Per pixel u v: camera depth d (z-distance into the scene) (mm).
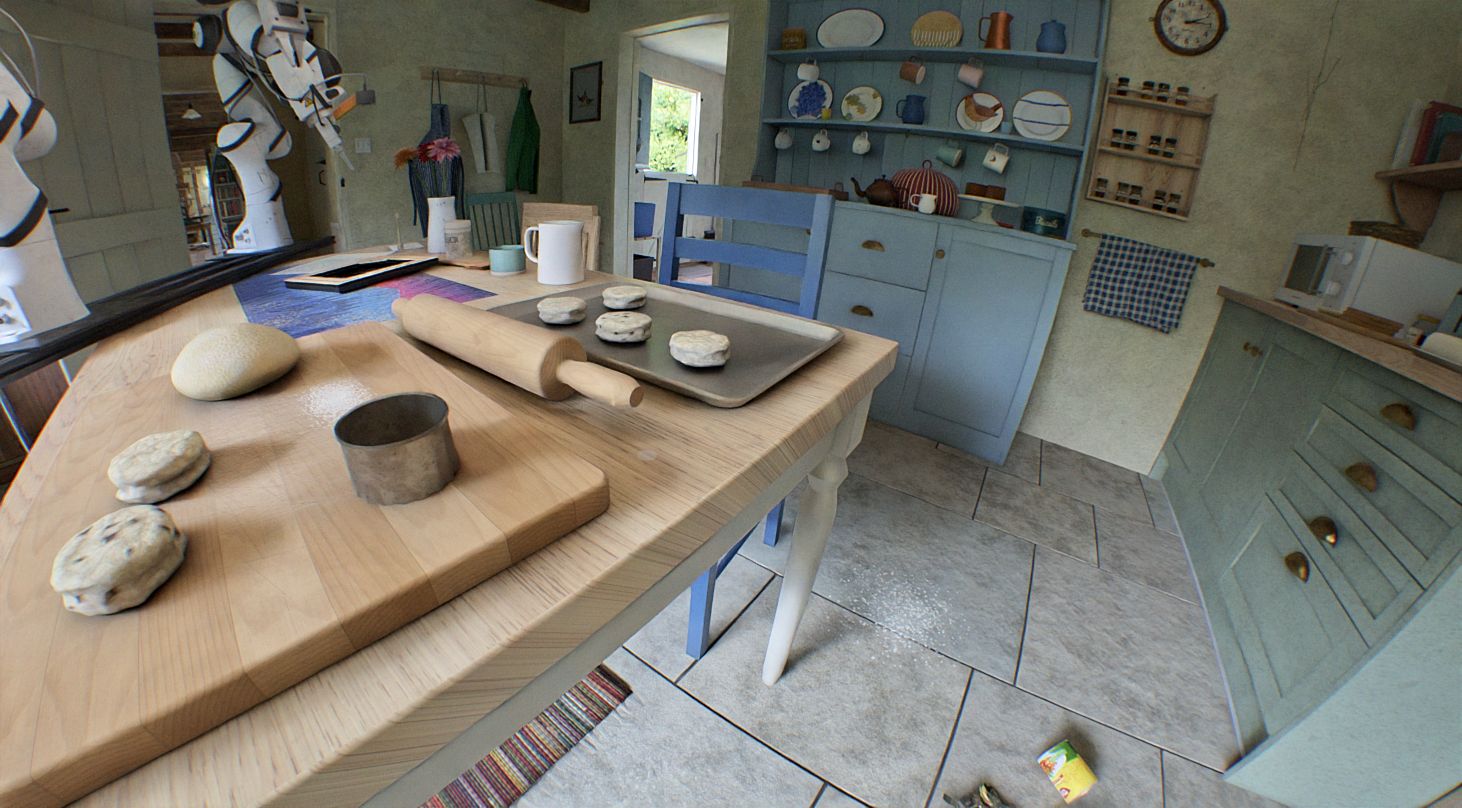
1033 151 1613
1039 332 1500
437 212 1093
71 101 926
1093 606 1061
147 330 539
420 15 2146
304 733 128
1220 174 1195
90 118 1020
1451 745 280
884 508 1495
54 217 953
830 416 438
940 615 1081
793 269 1013
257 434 269
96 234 1129
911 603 1123
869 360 530
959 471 1710
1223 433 1130
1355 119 818
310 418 296
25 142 358
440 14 2230
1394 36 641
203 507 197
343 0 1798
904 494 1568
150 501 186
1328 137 899
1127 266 1473
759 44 2176
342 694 146
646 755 760
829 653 990
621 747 771
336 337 457
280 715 131
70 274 1046
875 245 1769
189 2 1272
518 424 311
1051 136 1509
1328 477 616
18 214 363
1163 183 1341
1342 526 546
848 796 691
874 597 1145
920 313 1767
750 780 722
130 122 1207
